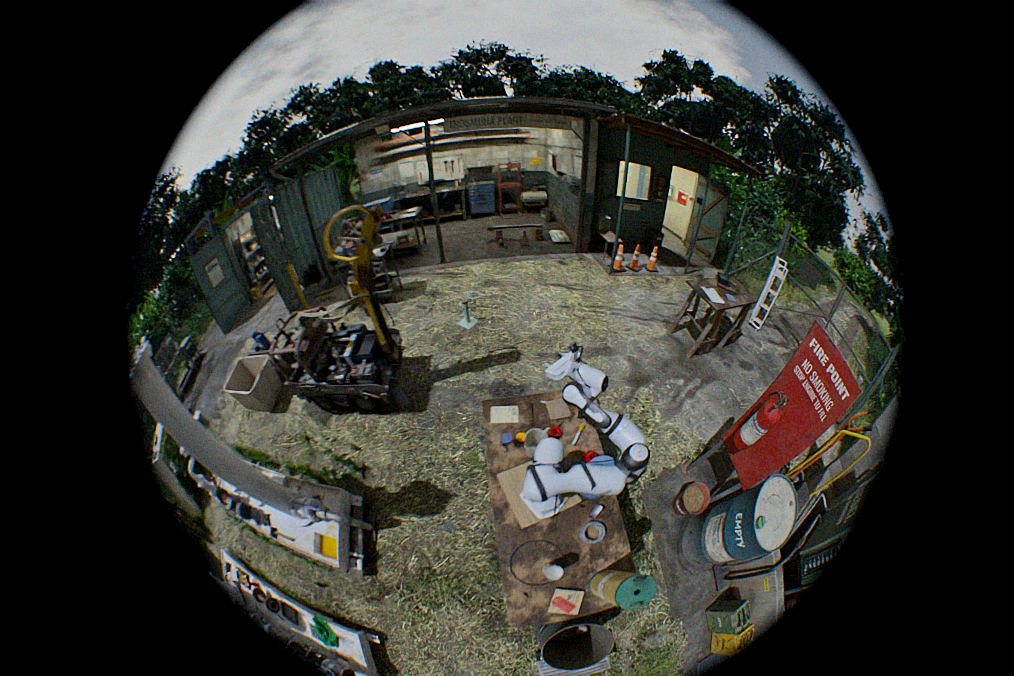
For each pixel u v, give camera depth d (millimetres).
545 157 5898
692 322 3021
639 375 2601
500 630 843
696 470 1707
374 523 1433
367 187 5599
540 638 617
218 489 716
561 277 4071
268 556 746
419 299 3703
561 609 576
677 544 1231
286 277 3436
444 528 1516
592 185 3892
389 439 2080
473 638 764
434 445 2073
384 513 1541
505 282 3972
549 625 699
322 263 4012
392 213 4590
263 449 1678
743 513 775
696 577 917
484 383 2588
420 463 1930
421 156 5387
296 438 1908
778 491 706
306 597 612
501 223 6032
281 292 3074
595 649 487
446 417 2293
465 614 946
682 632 488
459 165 5739
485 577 1220
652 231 4905
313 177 4017
